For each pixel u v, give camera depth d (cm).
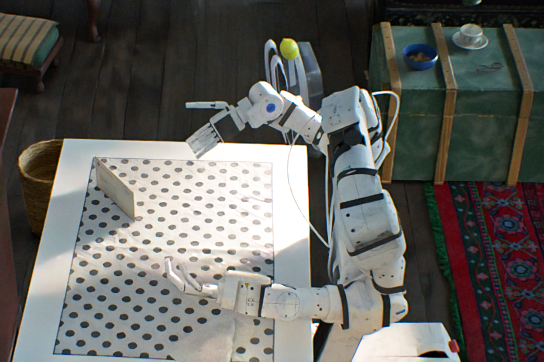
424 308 449.5
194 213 369.6
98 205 372.6
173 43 594.8
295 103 362.4
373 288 317.8
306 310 313.4
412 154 498.0
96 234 361.8
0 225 395.1
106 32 604.1
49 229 363.7
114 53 587.5
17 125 540.1
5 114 409.7
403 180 509.5
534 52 501.1
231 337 325.9
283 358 322.2
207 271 349.0
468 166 500.6
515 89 479.5
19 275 462.4
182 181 382.1
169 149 395.5
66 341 326.9
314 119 363.4
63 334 329.0
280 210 370.9
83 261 352.3
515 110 484.2
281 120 364.2
